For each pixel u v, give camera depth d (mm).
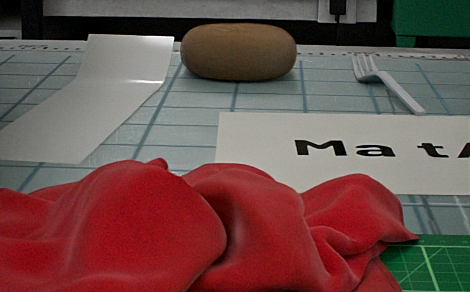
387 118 679
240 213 373
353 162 577
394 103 725
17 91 747
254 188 386
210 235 371
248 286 354
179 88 763
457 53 928
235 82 787
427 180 546
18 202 481
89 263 356
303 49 933
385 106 716
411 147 610
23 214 471
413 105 697
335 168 565
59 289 338
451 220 485
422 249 438
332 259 381
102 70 794
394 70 843
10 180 538
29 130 637
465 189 531
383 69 847
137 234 367
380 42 3054
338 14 2229
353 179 451
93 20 2981
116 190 380
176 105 709
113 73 790
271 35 791
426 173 558
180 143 613
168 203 372
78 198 419
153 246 365
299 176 550
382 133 641
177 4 2271
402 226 444
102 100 719
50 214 459
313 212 443
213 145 610
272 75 790
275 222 366
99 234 367
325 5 2247
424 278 407
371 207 432
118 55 803
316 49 934
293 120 670
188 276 353
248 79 785
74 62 858
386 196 454
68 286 341
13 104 707
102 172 415
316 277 361
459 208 503
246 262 362
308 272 359
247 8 2266
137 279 348
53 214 451
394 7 2227
